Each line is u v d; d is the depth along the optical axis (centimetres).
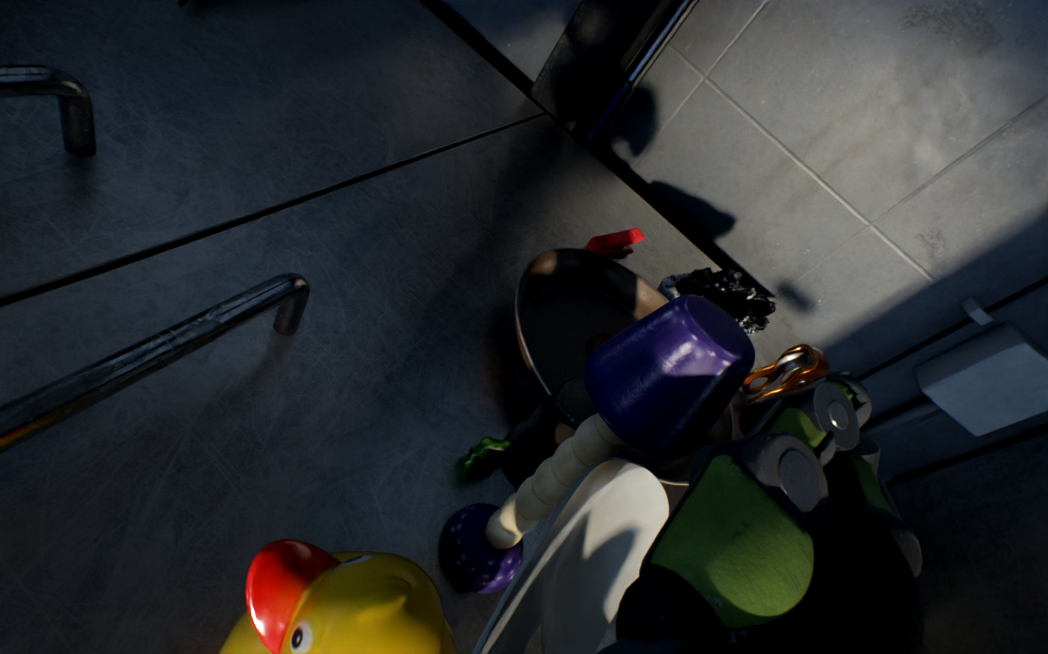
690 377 13.6
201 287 24.5
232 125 32.3
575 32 59.8
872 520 11.3
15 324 19.5
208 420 21.0
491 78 61.5
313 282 28.3
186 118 30.6
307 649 12.0
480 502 25.6
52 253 21.8
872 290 68.9
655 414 14.1
